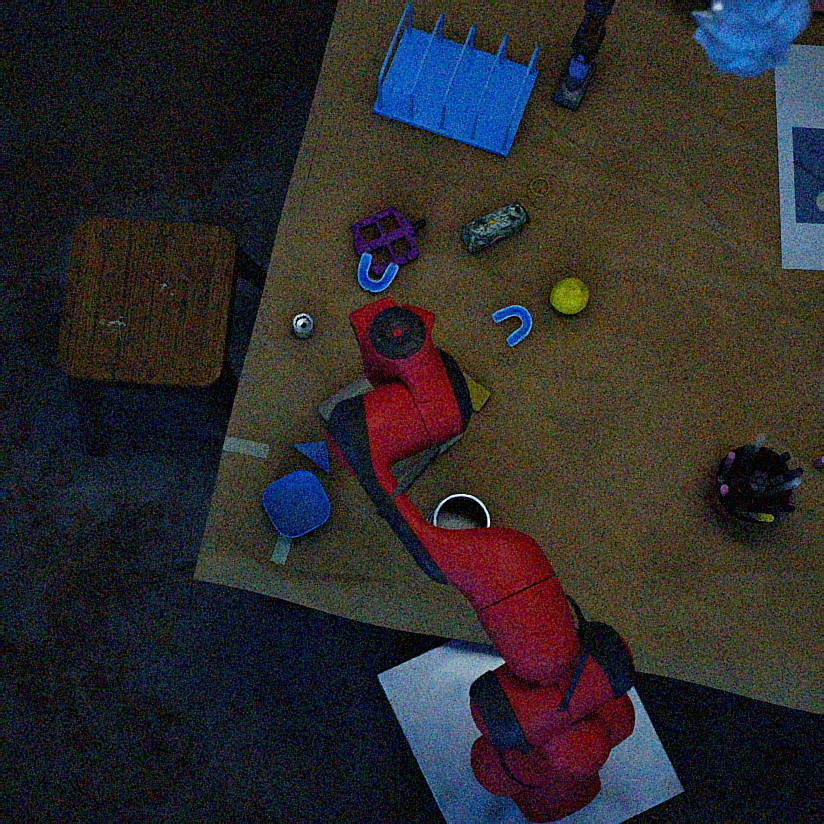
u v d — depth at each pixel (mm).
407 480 1896
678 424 2602
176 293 2882
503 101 2679
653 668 2542
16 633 3396
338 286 2629
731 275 2652
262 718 3379
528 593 1850
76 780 3342
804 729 3405
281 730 3375
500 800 2571
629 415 2603
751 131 2701
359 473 1897
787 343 2633
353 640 3415
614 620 2540
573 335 2625
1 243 3557
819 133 2704
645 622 2541
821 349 2633
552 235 2656
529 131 2689
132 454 3476
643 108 2703
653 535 2567
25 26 3657
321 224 2648
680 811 3366
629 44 2725
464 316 2626
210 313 2876
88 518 3447
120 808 3334
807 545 2571
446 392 1899
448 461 2581
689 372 2619
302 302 2623
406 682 2603
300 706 3386
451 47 2695
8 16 3661
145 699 3379
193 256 2895
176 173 3598
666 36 2730
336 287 2629
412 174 2669
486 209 2661
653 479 2584
